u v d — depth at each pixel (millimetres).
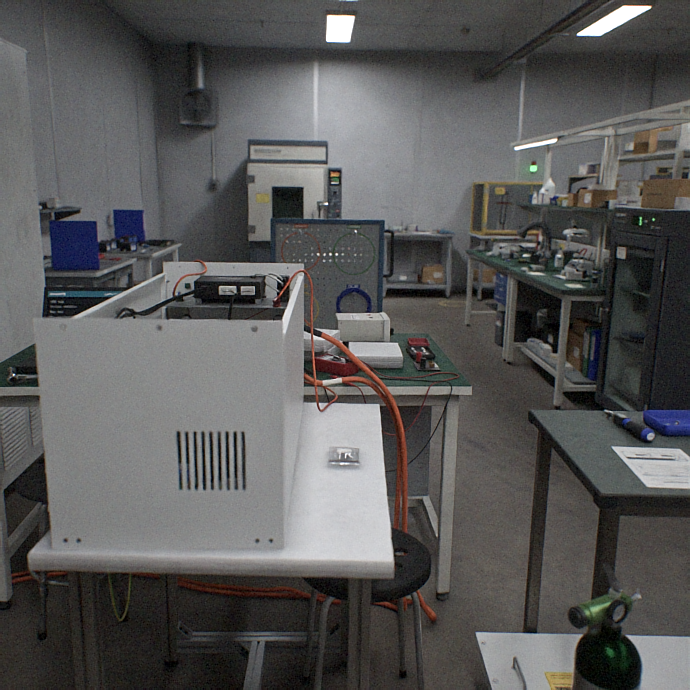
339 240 4234
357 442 1580
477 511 2912
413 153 8770
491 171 8851
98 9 6373
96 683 1269
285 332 1089
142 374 1044
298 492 1316
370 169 8795
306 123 8647
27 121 3036
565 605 2265
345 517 1219
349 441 1585
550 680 1668
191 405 1056
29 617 2166
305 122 8644
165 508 1093
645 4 6183
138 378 1046
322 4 6414
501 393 4612
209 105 8396
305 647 1945
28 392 2021
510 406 4337
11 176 2879
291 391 1279
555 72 8615
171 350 1037
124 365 1041
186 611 2202
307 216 7674
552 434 1594
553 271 5024
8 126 2852
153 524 1099
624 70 8638
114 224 6715
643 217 3567
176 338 1033
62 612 2192
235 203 8832
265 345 1037
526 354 5205
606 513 1316
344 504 1269
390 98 8615
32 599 2259
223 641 1931
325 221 4198
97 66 6342
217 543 1108
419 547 1710
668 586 2387
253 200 7616
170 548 1108
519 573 2448
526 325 5957
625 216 3774
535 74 8612
